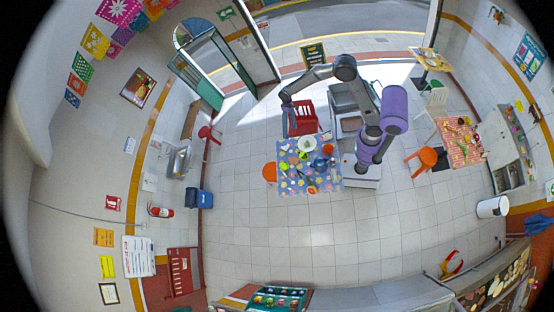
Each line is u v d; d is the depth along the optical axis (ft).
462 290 1.871
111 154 4.307
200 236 8.771
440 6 2.894
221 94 12.112
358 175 6.579
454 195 5.206
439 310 1.979
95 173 3.472
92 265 2.220
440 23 4.137
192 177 9.224
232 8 5.372
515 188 2.228
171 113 7.924
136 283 3.785
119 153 4.719
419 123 6.975
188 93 9.330
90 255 2.330
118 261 3.478
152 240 5.384
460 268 3.623
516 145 2.022
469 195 4.784
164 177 7.160
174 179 7.822
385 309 3.053
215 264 7.946
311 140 5.932
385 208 6.409
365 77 9.015
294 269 6.724
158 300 4.350
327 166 5.416
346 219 6.843
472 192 4.735
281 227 7.640
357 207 6.861
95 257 2.515
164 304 4.520
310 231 7.168
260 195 8.551
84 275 1.642
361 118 7.585
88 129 3.126
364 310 3.386
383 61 9.035
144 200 5.731
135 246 4.556
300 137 6.138
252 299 4.774
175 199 7.633
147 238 5.314
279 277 6.765
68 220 1.867
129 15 0.979
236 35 7.126
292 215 7.683
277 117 9.950
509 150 2.572
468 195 4.814
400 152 6.943
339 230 6.773
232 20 6.119
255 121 10.412
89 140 3.213
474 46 3.059
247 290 6.078
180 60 7.586
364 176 6.480
